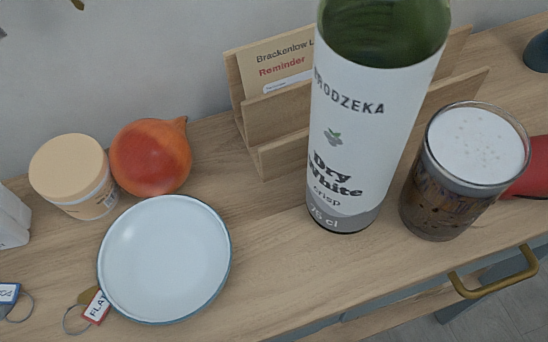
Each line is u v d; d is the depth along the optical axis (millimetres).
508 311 1179
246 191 484
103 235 467
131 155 423
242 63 439
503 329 1158
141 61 456
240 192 484
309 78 446
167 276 437
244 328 417
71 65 431
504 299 1193
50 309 432
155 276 438
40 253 460
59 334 421
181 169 444
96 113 495
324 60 266
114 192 469
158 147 427
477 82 481
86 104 479
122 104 497
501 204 465
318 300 426
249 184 488
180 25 436
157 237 457
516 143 356
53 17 384
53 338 419
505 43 568
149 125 437
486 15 589
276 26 479
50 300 437
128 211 445
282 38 437
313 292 430
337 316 521
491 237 449
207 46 470
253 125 467
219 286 405
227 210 475
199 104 541
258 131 479
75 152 436
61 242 465
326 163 351
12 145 492
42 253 460
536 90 532
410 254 444
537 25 580
